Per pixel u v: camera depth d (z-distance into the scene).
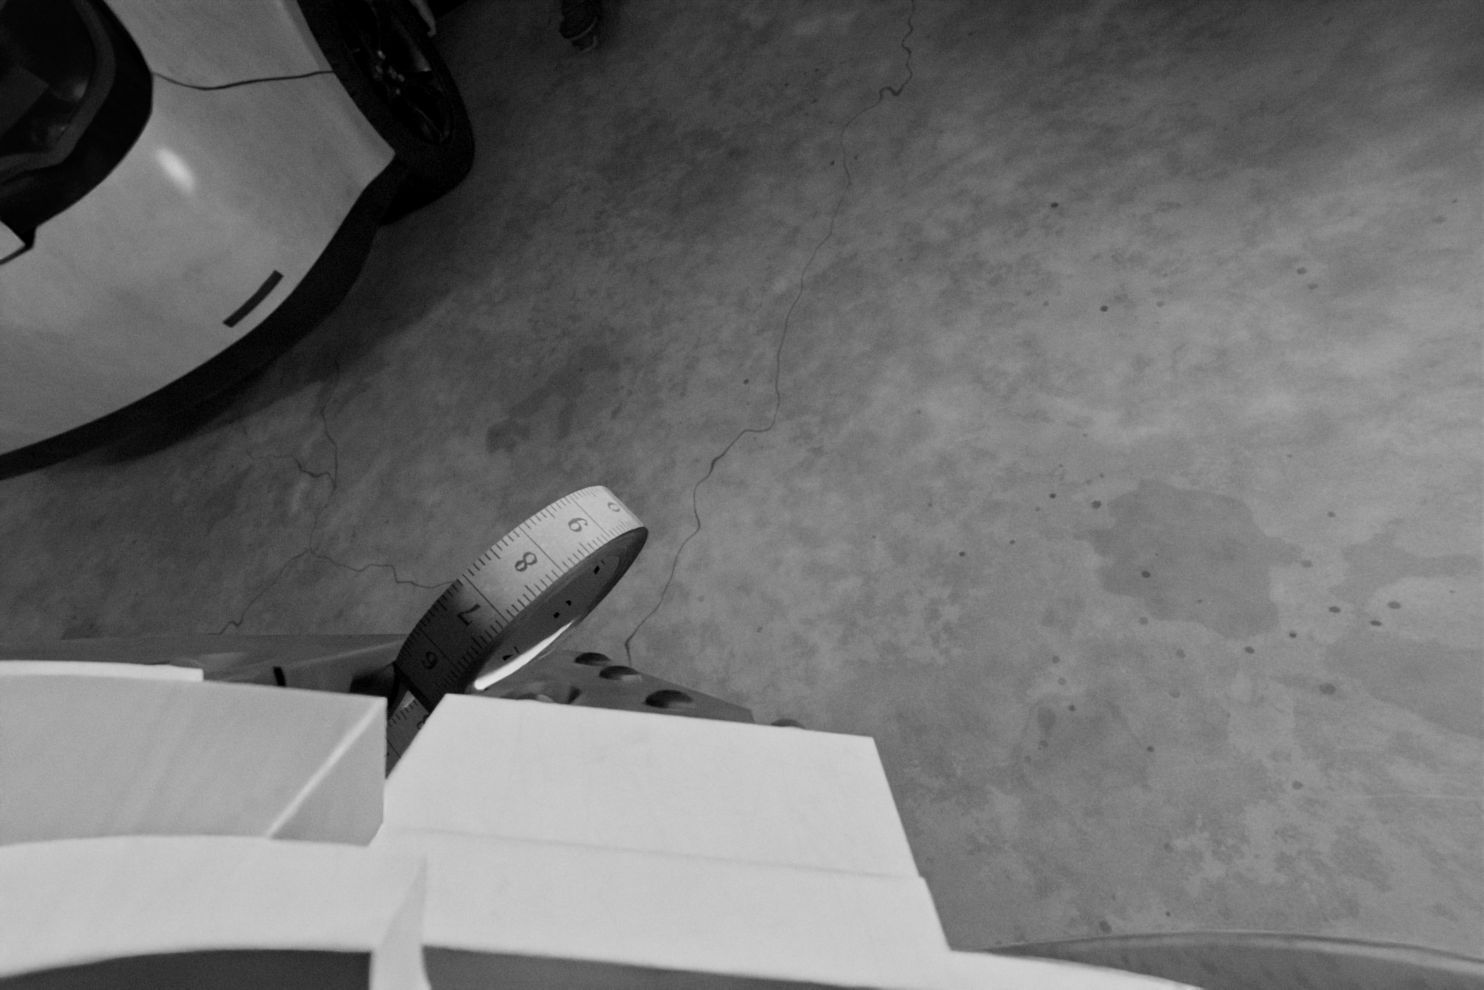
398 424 2.080
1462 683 1.007
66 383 1.767
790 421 1.566
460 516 1.838
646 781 0.068
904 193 1.695
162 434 2.549
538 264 2.125
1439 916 0.945
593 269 2.021
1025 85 1.683
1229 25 1.535
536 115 2.446
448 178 2.310
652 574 1.547
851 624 1.335
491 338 2.074
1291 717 1.042
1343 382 1.187
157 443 2.538
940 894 1.115
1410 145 1.307
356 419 2.164
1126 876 1.039
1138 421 1.282
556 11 2.668
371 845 0.056
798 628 1.371
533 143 2.386
